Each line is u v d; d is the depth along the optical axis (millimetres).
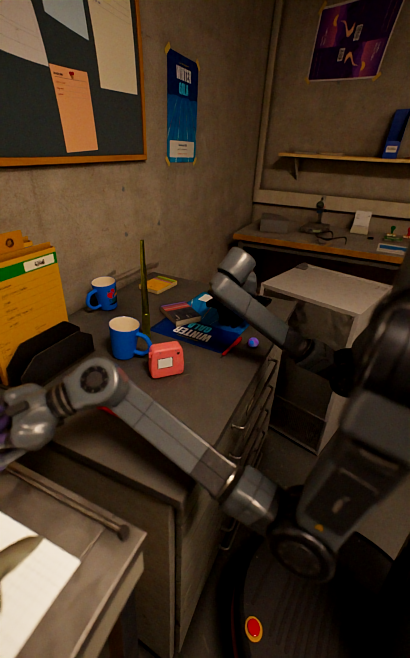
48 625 446
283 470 1727
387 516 1540
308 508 481
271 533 533
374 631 932
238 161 2431
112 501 766
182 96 1608
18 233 828
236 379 962
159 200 1648
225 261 857
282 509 559
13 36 896
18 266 834
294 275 1763
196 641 1143
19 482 610
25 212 1022
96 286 1232
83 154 1151
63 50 1011
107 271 1425
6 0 883
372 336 357
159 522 716
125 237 1479
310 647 945
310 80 2439
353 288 1633
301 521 500
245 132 2416
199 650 1128
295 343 888
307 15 2329
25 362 889
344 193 2647
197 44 1626
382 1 2192
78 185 1179
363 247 2204
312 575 522
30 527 542
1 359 854
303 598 1026
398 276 484
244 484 571
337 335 1484
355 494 431
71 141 1094
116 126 1257
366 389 361
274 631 961
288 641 948
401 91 2277
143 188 1512
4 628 449
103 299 1265
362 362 358
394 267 2106
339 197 2629
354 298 1526
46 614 454
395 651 759
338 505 452
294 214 2868
